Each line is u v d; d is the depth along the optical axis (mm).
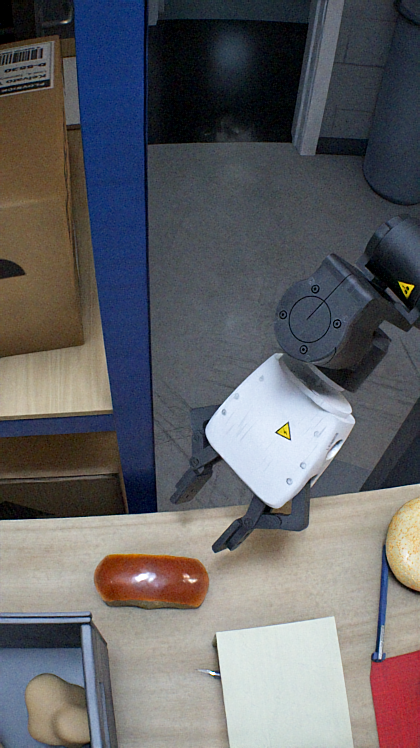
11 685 536
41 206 428
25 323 531
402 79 1862
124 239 371
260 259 2104
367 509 673
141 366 485
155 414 1756
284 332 442
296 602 612
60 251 470
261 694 501
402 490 687
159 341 1893
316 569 633
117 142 310
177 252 2100
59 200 428
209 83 2743
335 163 2441
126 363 479
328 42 1990
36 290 499
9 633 487
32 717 485
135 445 593
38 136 468
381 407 1810
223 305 1984
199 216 2205
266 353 1892
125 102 289
